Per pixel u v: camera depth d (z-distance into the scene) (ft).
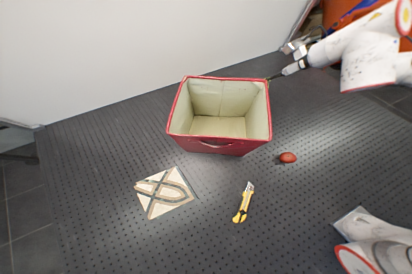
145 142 2.016
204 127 2.011
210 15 1.748
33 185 4.237
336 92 2.448
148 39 1.687
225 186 1.740
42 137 2.056
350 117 2.207
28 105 1.773
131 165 1.863
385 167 1.844
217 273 1.371
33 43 1.288
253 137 1.482
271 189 1.723
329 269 1.383
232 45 2.341
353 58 0.895
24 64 1.395
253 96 1.597
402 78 0.898
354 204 1.645
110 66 1.779
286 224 1.555
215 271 1.377
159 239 1.496
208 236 1.507
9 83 1.481
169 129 1.120
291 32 2.646
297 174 1.805
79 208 1.632
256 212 1.609
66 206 1.641
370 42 0.821
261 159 1.897
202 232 1.523
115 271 1.379
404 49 2.463
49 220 3.820
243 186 1.739
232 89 1.491
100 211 1.617
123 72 1.930
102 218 1.585
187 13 1.617
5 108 1.687
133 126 2.139
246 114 2.014
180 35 1.811
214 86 1.465
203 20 1.766
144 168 1.844
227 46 2.314
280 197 1.681
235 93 1.559
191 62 2.288
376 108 2.287
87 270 1.383
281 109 2.281
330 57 1.030
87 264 1.403
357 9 2.587
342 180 1.770
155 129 2.114
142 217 1.589
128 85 2.158
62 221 1.573
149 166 1.856
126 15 1.396
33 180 4.304
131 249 1.457
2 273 3.327
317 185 1.743
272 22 2.271
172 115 1.165
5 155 2.868
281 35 2.642
